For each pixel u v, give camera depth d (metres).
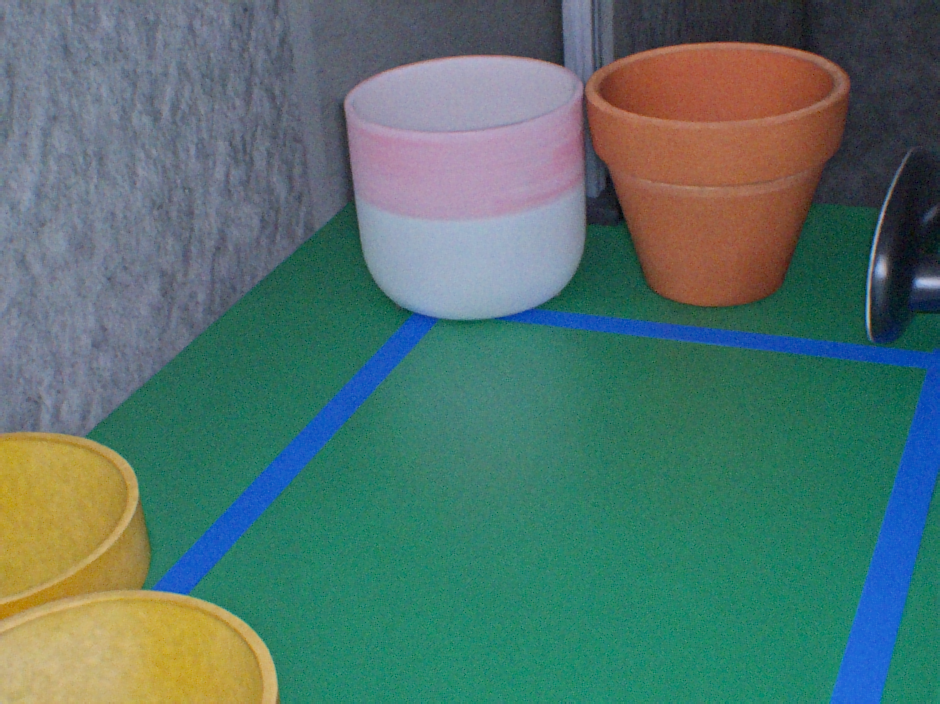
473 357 0.886
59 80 0.899
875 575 0.681
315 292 0.978
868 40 2.904
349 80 1.307
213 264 1.080
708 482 0.756
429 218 0.882
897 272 0.817
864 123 2.979
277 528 0.747
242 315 0.956
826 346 0.868
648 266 0.929
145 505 0.773
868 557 0.693
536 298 0.920
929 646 0.637
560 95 0.948
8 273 0.879
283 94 1.141
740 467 0.766
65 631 0.525
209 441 0.824
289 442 0.817
